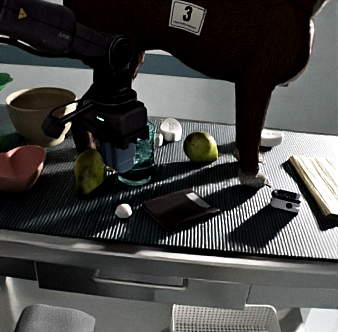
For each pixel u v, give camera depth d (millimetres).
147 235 688
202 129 1104
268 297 746
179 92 2518
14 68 2526
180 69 2433
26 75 2542
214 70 760
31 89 996
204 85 2484
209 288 742
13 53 2463
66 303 1338
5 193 768
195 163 928
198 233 701
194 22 701
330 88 2423
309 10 699
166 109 2575
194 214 732
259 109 759
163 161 926
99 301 1358
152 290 755
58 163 886
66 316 1228
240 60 728
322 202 794
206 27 703
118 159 637
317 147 1052
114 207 754
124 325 1276
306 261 656
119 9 697
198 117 2582
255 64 721
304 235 712
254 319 1280
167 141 1022
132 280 748
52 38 457
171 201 764
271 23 688
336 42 2294
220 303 758
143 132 615
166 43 747
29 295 1354
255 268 640
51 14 446
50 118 563
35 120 882
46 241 661
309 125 2544
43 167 867
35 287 1390
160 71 2448
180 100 2541
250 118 770
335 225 744
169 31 726
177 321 1289
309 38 717
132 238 678
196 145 889
